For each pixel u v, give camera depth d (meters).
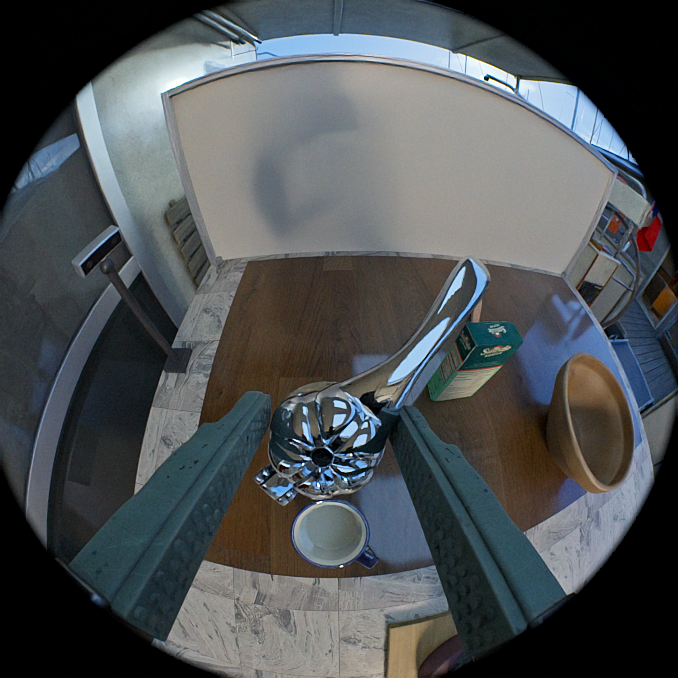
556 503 0.233
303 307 0.540
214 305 0.560
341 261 0.646
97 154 0.239
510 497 0.269
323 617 0.180
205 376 0.438
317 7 0.378
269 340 0.486
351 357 0.457
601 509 0.177
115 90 0.182
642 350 1.269
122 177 0.382
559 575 0.130
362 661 0.113
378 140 0.415
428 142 0.404
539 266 0.664
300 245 0.663
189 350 0.463
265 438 0.365
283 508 0.295
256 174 0.479
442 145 0.404
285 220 0.595
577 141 0.241
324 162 0.466
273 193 0.527
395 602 0.191
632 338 1.407
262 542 0.259
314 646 0.139
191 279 0.868
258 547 0.253
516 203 0.490
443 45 0.705
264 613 0.179
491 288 0.582
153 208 0.560
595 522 0.166
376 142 0.420
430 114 0.342
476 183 0.471
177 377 0.436
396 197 0.538
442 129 0.369
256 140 0.405
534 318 0.513
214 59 0.495
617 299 0.989
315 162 0.465
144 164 0.449
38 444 0.164
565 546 0.168
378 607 0.188
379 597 0.200
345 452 0.077
